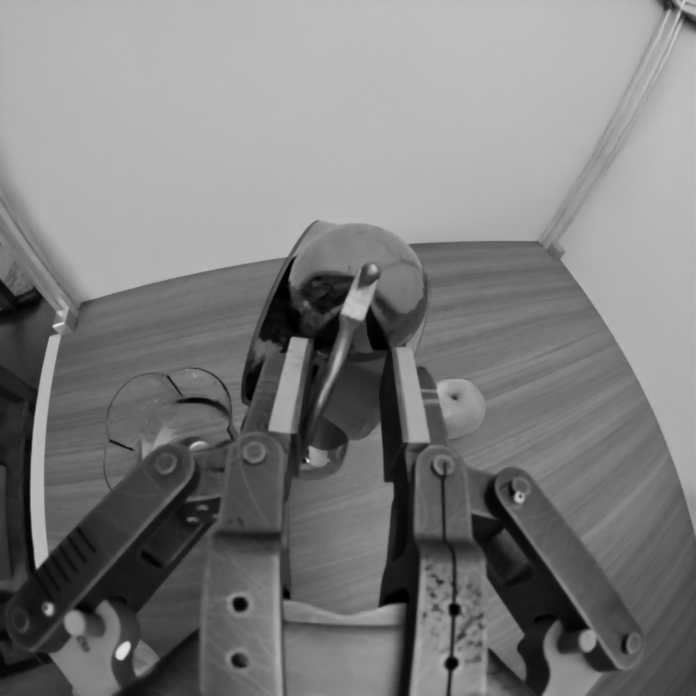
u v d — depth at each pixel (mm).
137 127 218
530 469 326
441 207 447
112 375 329
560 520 51
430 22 193
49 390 305
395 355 90
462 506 54
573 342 442
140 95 191
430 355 395
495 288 479
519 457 333
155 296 398
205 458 62
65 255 300
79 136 192
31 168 186
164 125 230
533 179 422
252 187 337
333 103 268
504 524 54
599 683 160
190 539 59
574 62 224
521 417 362
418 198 422
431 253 501
